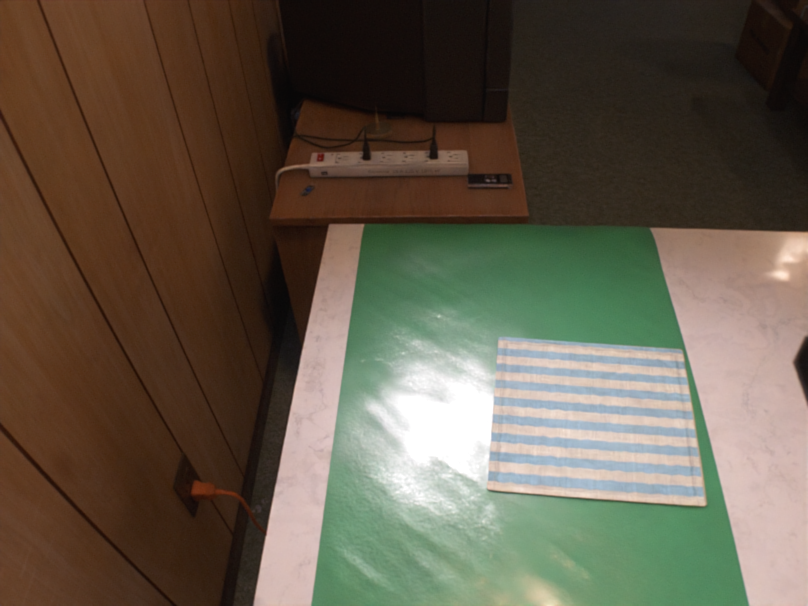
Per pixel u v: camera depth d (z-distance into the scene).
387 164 1.294
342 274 0.826
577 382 0.695
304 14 1.351
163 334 1.006
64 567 0.700
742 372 0.697
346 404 0.690
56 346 0.704
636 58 2.853
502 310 0.773
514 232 0.860
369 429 0.668
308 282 1.390
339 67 1.409
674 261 0.821
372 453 0.648
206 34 1.165
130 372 0.890
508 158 1.351
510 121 1.452
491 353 0.729
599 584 0.547
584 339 0.738
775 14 2.514
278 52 1.726
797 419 0.651
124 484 0.861
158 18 0.950
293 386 1.665
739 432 0.645
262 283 1.603
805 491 0.595
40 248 0.671
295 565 0.572
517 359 0.719
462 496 0.612
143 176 0.926
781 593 0.530
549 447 0.642
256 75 1.516
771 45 2.543
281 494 0.621
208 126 1.197
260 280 1.589
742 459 0.624
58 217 0.705
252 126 1.495
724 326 0.743
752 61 2.712
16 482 0.621
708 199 2.127
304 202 1.273
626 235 0.847
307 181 1.321
